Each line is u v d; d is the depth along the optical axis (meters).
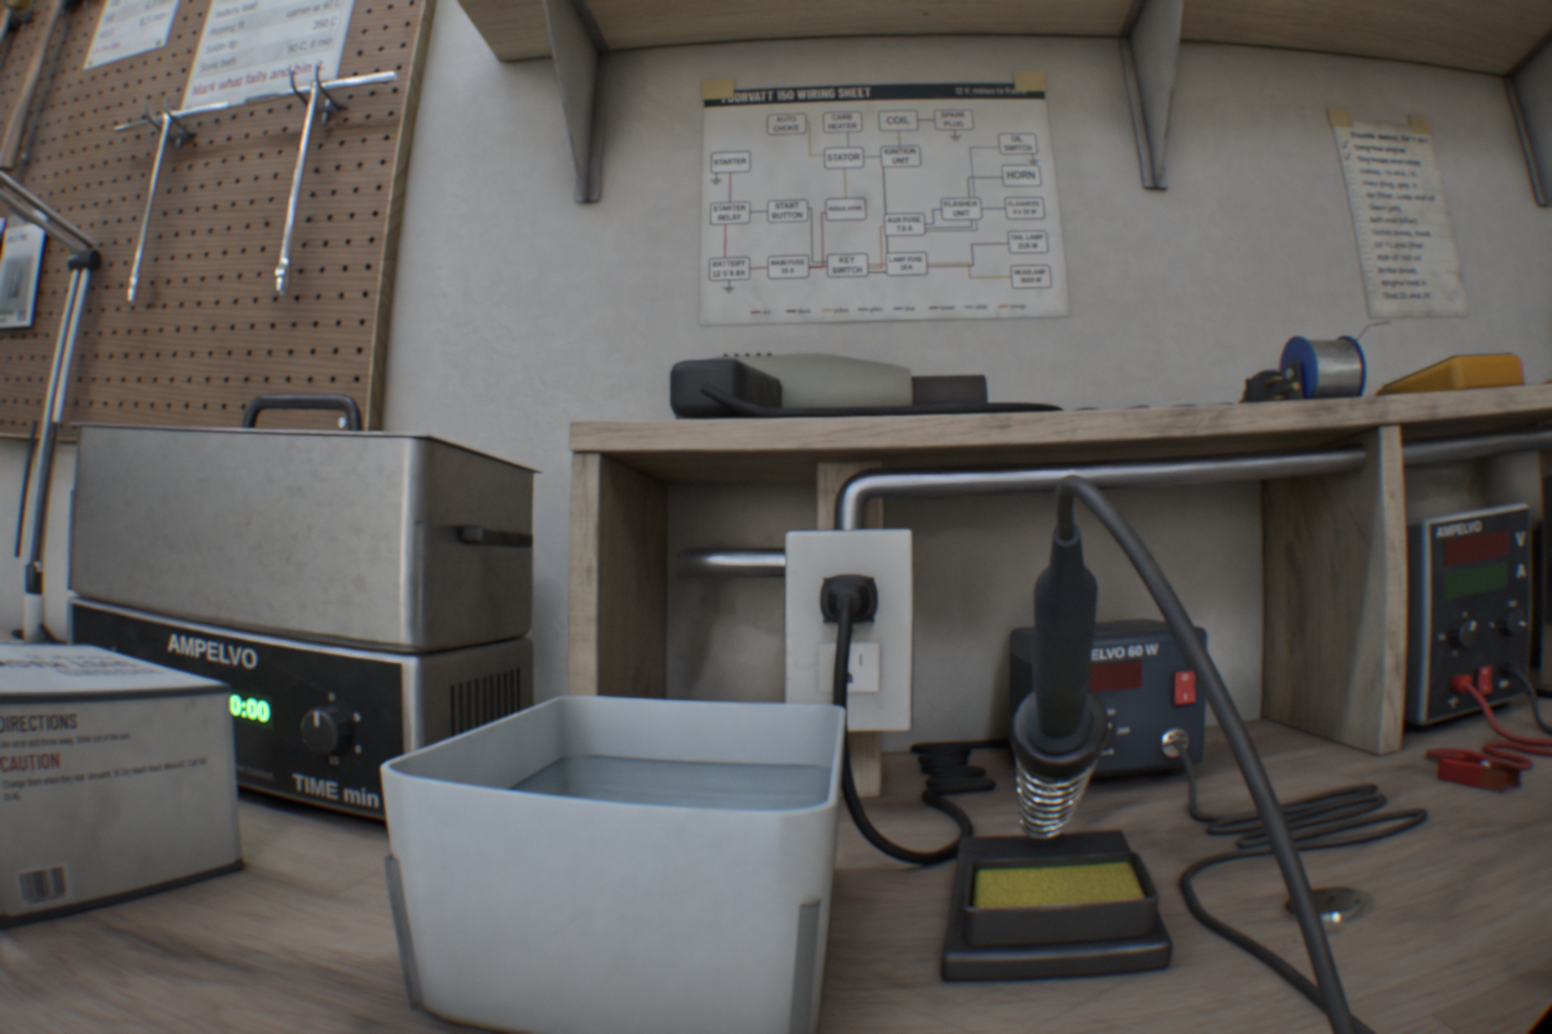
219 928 0.238
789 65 0.807
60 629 0.767
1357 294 0.697
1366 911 0.228
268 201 0.817
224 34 0.880
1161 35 0.678
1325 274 0.705
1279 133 0.739
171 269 0.817
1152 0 0.688
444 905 0.214
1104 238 0.737
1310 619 0.559
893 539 0.506
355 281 0.783
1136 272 0.727
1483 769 0.315
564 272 0.785
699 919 0.207
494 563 0.512
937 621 0.683
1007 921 0.254
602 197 0.798
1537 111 0.672
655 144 0.804
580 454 0.536
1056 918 0.250
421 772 0.254
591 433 0.533
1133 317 0.719
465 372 0.775
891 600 0.498
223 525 0.437
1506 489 0.633
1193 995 0.207
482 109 0.835
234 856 0.299
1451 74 0.730
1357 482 0.506
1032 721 0.312
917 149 0.773
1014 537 0.691
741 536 0.717
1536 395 0.459
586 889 0.211
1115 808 0.442
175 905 0.246
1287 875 0.122
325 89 0.797
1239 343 0.702
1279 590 0.619
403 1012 0.210
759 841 0.210
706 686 0.692
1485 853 0.237
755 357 0.677
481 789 0.220
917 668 0.676
